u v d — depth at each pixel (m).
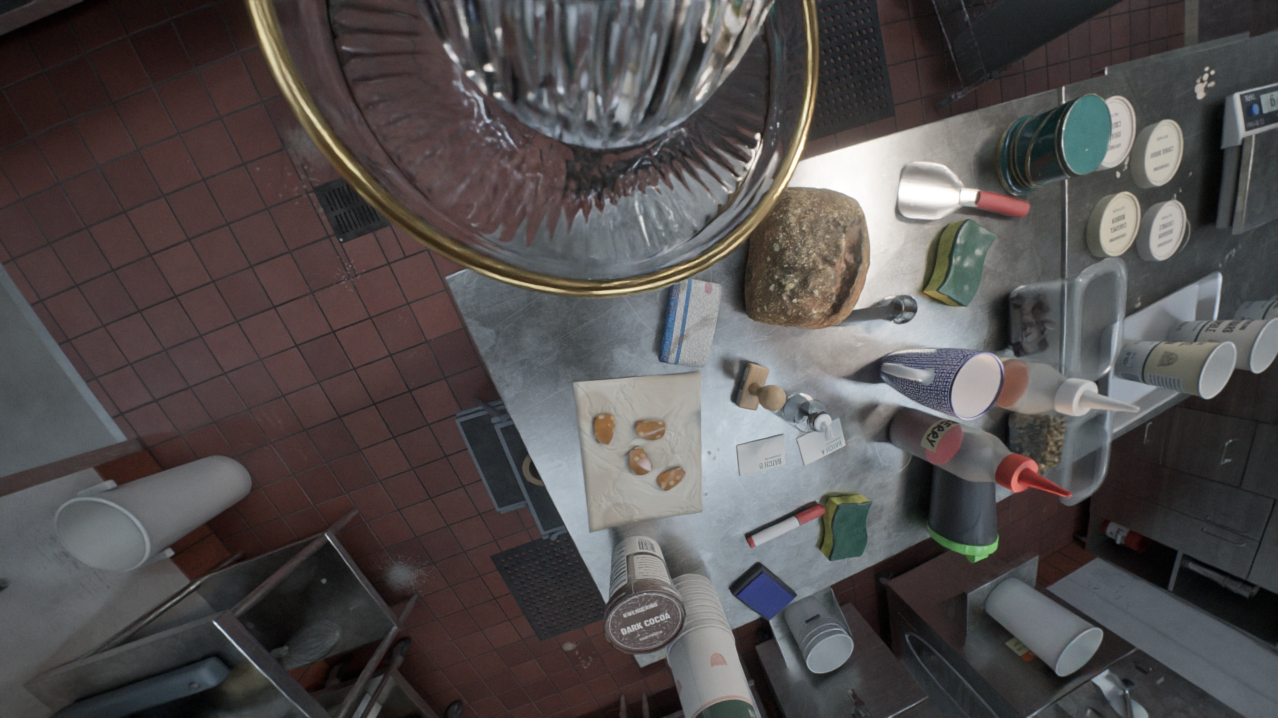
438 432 1.272
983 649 1.282
